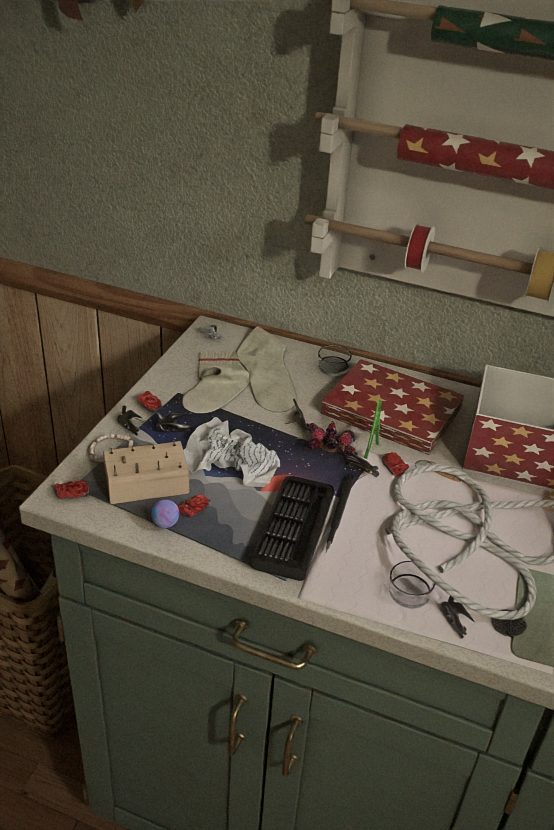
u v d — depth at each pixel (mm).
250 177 1375
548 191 1182
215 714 1288
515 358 1377
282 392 1360
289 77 1261
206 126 1354
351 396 1325
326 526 1133
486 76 1130
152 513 1095
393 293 1394
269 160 1346
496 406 1312
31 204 1570
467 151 1107
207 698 1272
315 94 1261
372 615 1019
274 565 1049
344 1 1050
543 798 1098
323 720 1183
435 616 1023
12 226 1615
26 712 1813
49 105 1440
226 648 1175
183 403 1320
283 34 1230
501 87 1131
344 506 1150
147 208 1480
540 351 1354
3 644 1680
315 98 1264
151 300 1581
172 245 1504
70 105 1425
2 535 1795
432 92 1167
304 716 1195
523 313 1329
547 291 1159
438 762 1139
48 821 1710
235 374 1361
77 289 1626
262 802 1390
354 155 1257
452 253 1205
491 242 1253
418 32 1132
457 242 1272
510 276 1271
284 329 1514
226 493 1168
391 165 1245
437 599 1044
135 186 1465
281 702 1197
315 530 1095
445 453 1267
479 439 1201
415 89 1173
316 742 1230
